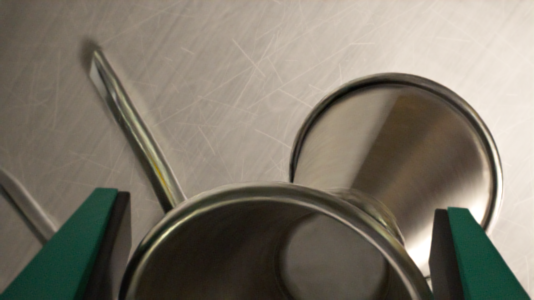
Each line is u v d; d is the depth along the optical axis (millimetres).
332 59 475
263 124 485
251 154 488
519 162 462
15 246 518
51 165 510
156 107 495
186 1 486
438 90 234
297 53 478
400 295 173
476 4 459
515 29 457
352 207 146
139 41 493
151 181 480
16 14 505
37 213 502
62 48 502
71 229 155
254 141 487
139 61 494
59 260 147
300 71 479
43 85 506
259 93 484
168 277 163
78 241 152
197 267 169
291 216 181
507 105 461
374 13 469
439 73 466
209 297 174
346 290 189
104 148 503
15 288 139
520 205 464
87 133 504
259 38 481
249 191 148
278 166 486
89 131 504
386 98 227
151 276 159
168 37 490
